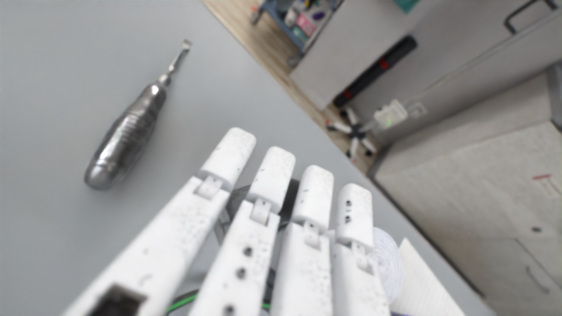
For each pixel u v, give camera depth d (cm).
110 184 16.8
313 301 5.9
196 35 28.0
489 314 32.6
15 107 18.0
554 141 78.7
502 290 132.6
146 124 19.4
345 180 30.0
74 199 17.5
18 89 18.5
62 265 16.0
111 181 16.8
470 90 118.6
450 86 122.8
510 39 83.3
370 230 9.0
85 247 16.8
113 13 24.4
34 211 16.4
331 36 120.8
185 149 22.5
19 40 19.8
